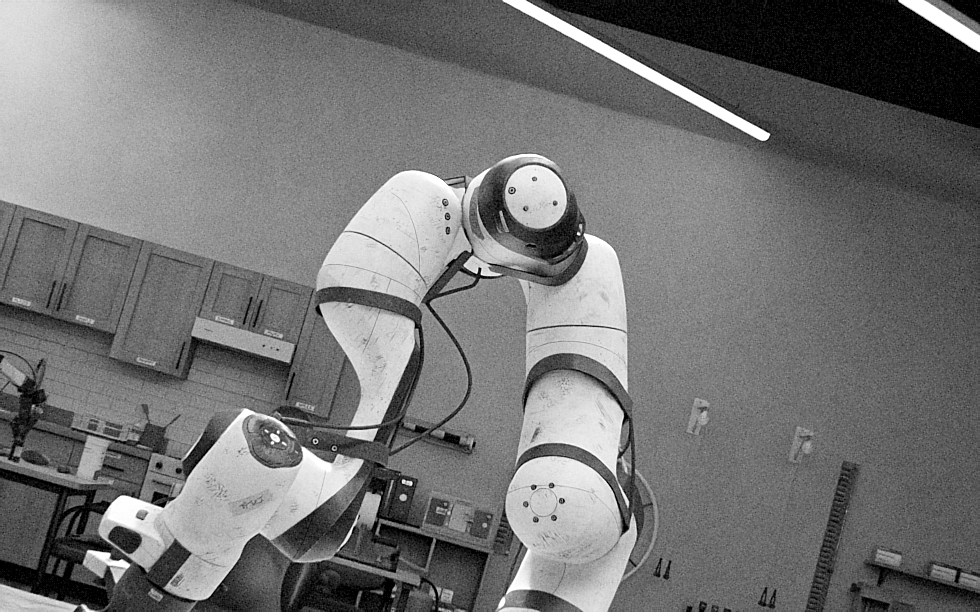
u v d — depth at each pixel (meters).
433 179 2.028
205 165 11.691
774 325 11.749
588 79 11.866
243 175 11.695
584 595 2.024
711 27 11.941
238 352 11.430
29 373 11.488
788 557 11.593
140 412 11.494
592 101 11.852
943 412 11.738
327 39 11.815
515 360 11.648
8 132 11.656
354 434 1.959
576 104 11.845
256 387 11.544
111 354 11.215
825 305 11.778
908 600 11.464
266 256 11.646
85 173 11.650
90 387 11.496
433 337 11.640
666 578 11.204
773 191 11.843
